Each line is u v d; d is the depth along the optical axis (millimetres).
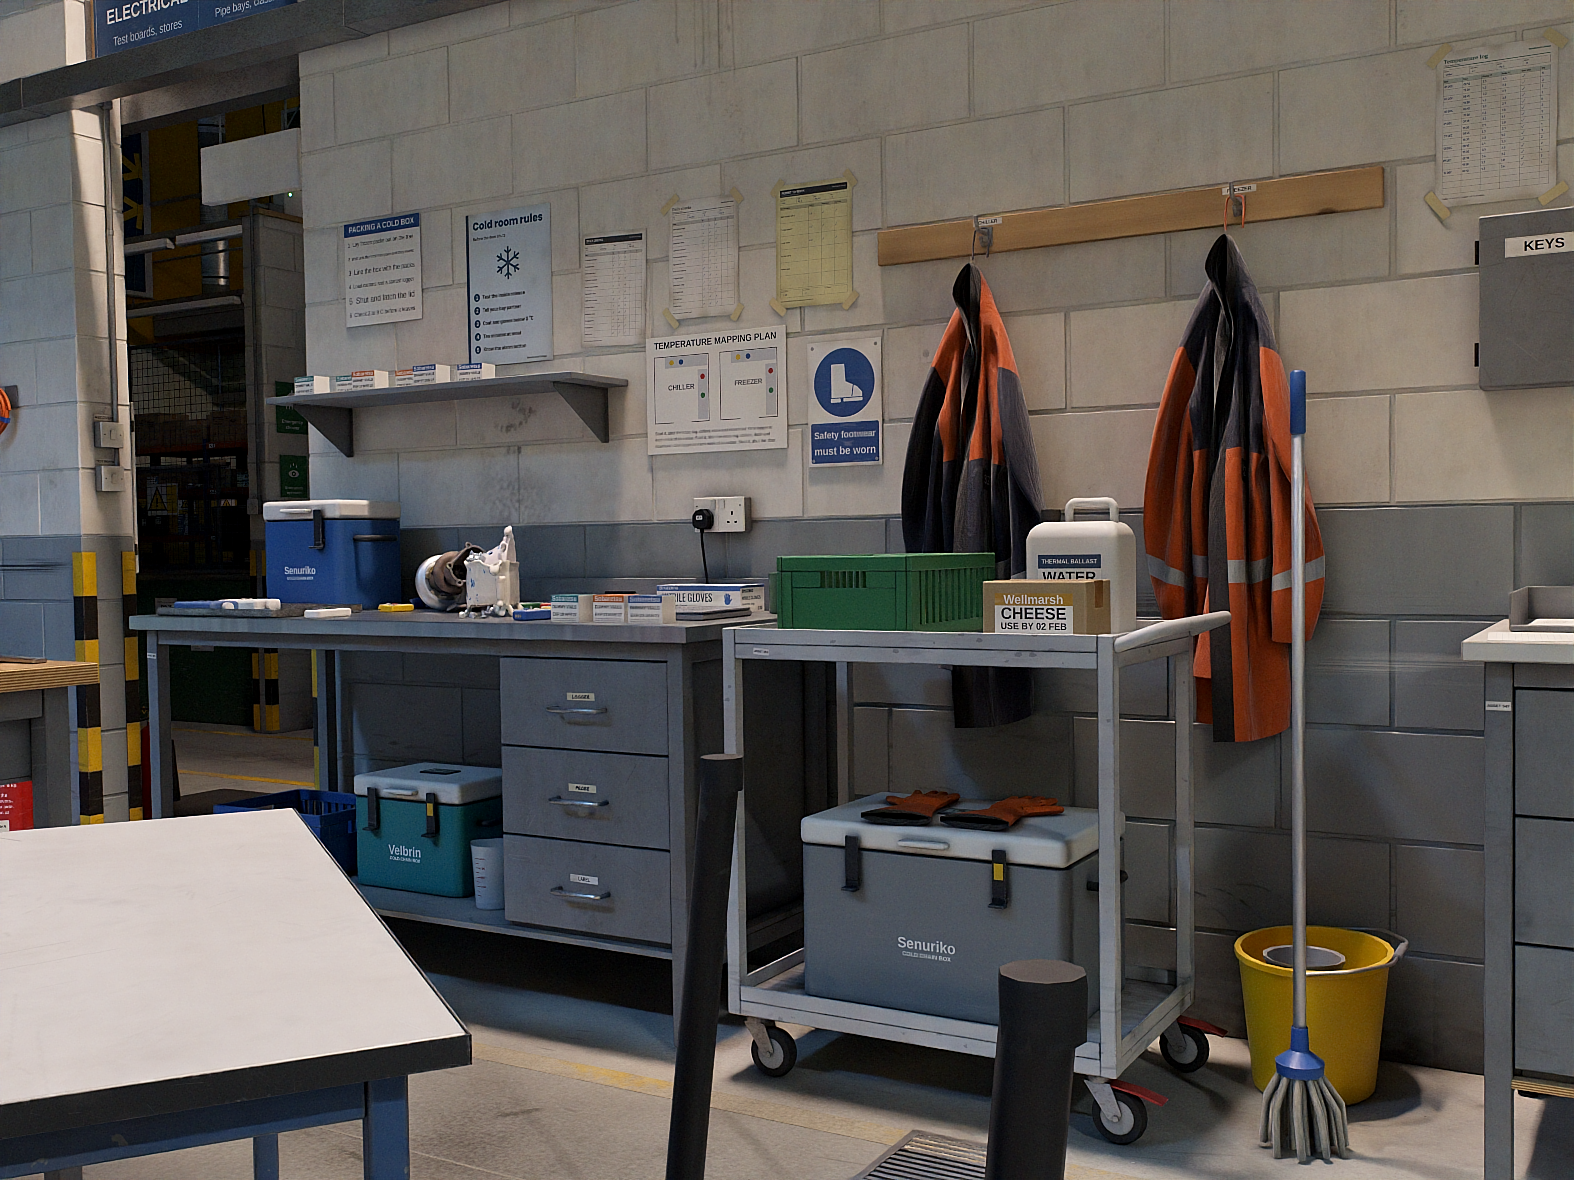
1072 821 2930
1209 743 3212
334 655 4465
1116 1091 2648
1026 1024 395
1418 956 3021
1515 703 2333
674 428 3870
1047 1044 393
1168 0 3203
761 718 3452
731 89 3753
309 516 4086
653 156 3879
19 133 5209
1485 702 2349
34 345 5213
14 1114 910
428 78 4256
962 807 3100
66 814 2273
